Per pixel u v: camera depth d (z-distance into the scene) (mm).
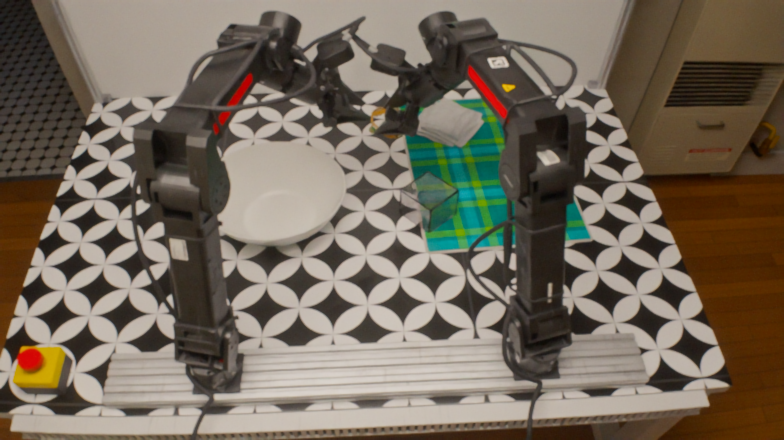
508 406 958
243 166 1203
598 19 1336
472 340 997
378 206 1227
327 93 962
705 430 1653
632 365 969
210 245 771
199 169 686
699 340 1031
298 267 1126
